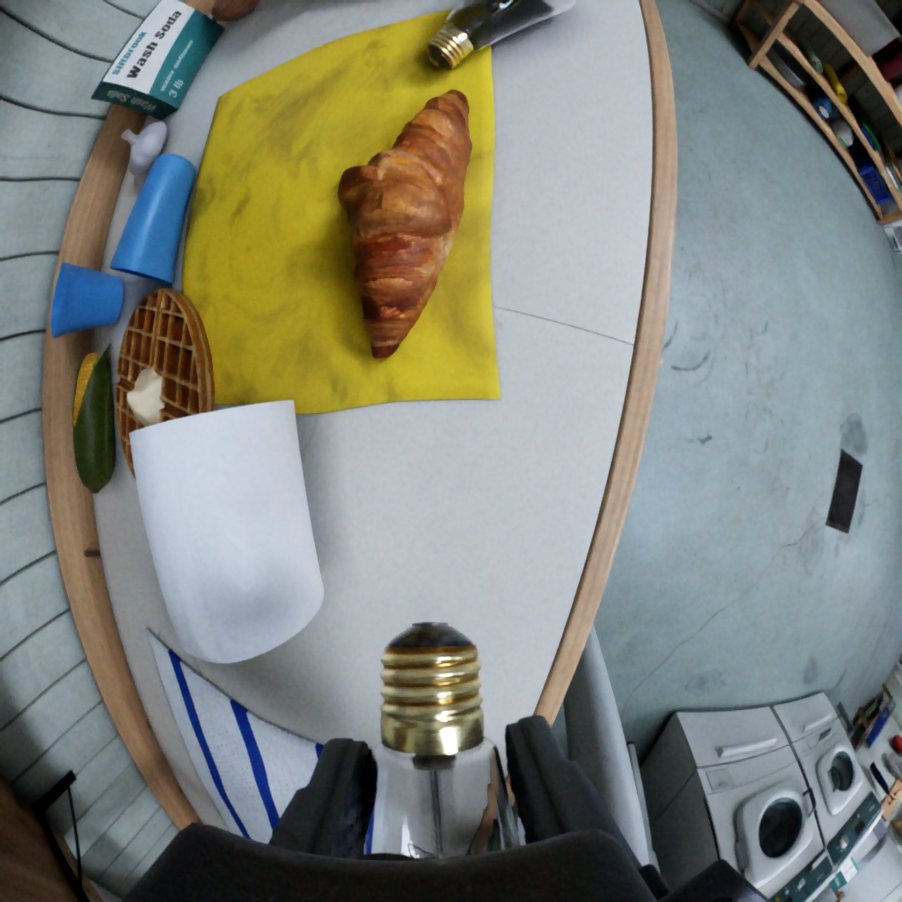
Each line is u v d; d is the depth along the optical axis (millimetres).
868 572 795
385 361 214
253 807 355
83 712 240
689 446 992
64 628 247
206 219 224
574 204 179
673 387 978
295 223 211
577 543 209
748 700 1053
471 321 201
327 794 51
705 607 1049
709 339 927
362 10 173
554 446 204
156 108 190
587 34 151
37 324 176
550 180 180
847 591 860
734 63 614
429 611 235
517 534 216
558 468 205
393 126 189
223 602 146
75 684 241
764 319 864
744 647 1032
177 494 134
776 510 943
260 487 162
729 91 691
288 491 182
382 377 215
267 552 164
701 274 899
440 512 223
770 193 758
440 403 213
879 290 556
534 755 59
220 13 143
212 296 232
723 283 885
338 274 211
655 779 1023
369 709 262
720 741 898
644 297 180
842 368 777
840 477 842
